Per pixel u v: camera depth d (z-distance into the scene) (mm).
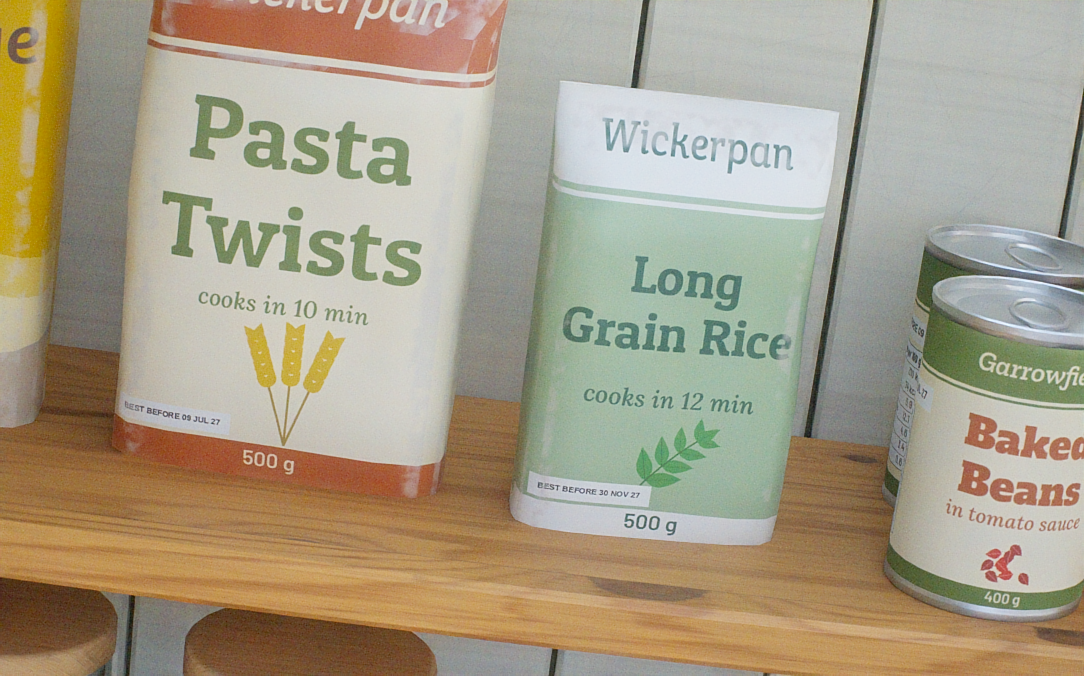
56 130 964
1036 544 908
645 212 918
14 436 975
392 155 925
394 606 893
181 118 930
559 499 947
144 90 935
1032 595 915
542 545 935
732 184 924
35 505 907
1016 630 909
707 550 952
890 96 1062
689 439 944
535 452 946
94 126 1070
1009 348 890
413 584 891
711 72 1061
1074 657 896
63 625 1004
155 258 944
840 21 1054
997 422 897
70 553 889
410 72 919
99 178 1077
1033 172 1070
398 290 940
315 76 920
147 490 938
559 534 949
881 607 916
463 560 911
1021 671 897
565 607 892
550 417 940
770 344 937
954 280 945
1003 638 900
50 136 958
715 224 921
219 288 942
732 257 924
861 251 1081
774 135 937
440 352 951
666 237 920
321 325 945
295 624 1038
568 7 1054
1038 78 1059
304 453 959
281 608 894
